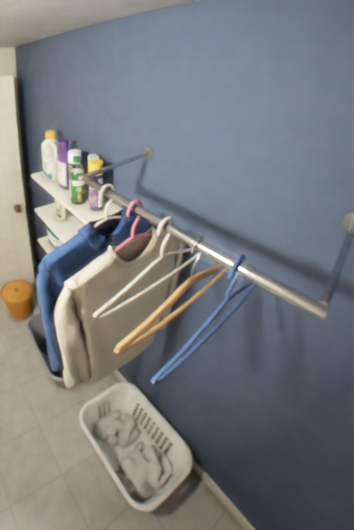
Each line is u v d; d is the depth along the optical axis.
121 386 1.151
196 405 0.798
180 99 0.815
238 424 0.613
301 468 0.401
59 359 0.774
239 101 0.636
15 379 1.385
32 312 1.999
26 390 1.308
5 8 0.768
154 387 1.053
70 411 1.169
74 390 1.309
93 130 1.294
